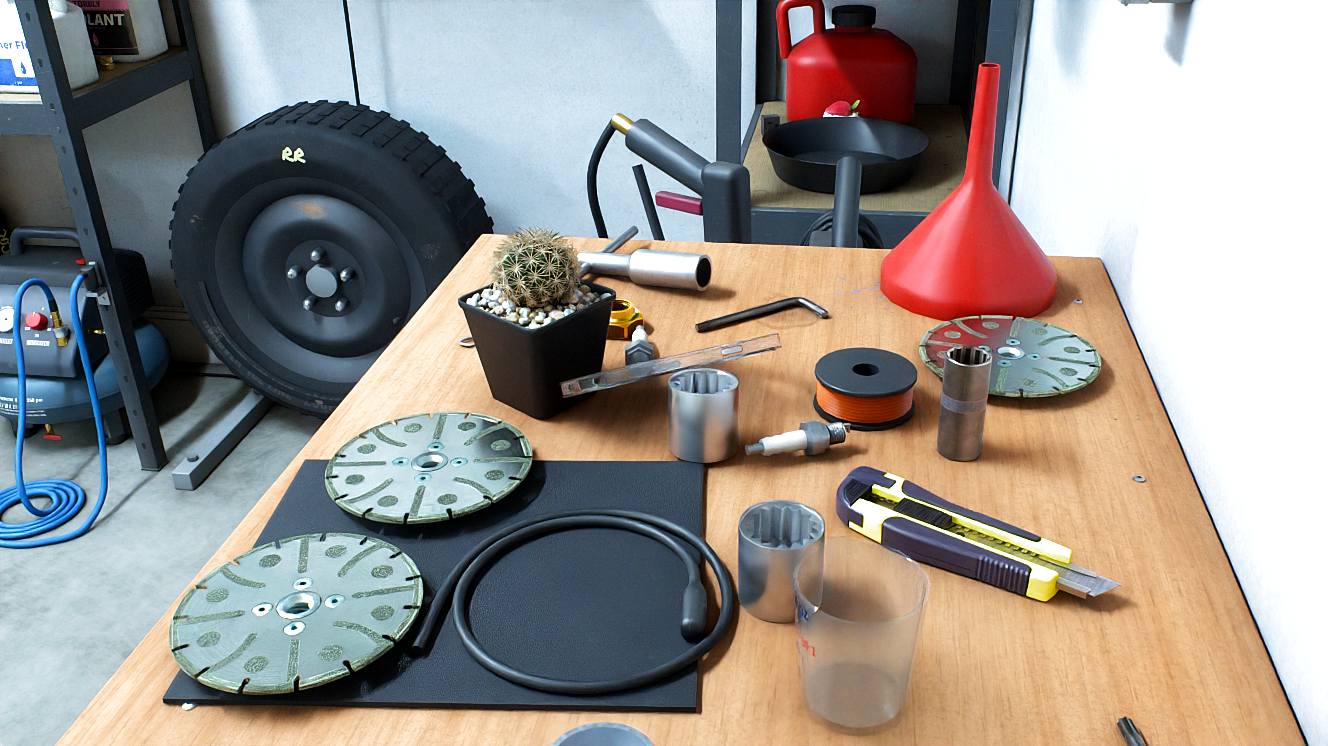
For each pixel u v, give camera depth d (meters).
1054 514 0.675
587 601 0.610
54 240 2.722
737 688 0.556
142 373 2.295
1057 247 1.249
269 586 0.609
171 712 0.552
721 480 0.716
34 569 2.085
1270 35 0.621
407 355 0.878
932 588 0.618
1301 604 0.537
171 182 2.598
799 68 2.013
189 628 0.581
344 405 0.812
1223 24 0.705
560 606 0.607
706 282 0.961
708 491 0.705
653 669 0.555
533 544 0.656
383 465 0.712
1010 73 1.571
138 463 2.396
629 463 0.729
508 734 0.533
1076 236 1.143
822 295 0.956
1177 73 0.804
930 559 0.633
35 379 2.334
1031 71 1.525
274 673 0.551
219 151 2.161
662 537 0.650
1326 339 0.525
